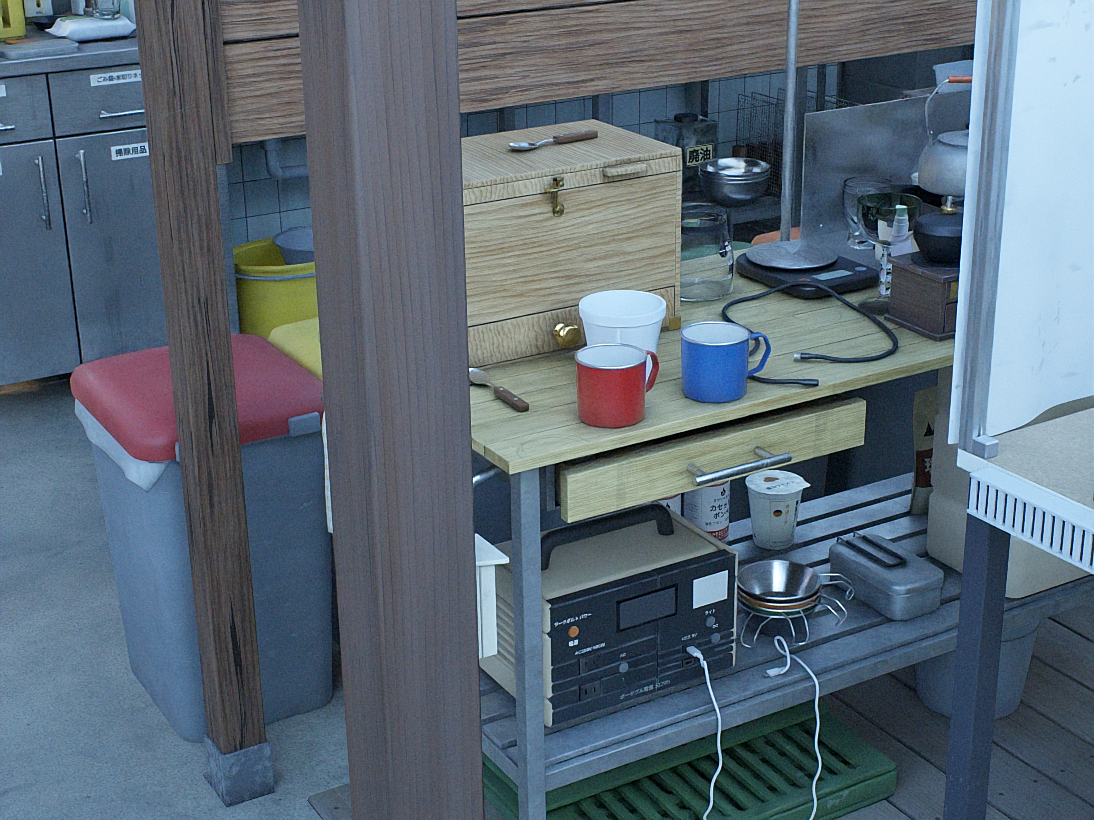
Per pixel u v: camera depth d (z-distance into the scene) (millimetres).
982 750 1938
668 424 2073
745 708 2340
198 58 2274
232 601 2553
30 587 3345
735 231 5563
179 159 2303
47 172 3949
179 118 2286
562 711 2262
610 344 2103
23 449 3982
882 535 2792
